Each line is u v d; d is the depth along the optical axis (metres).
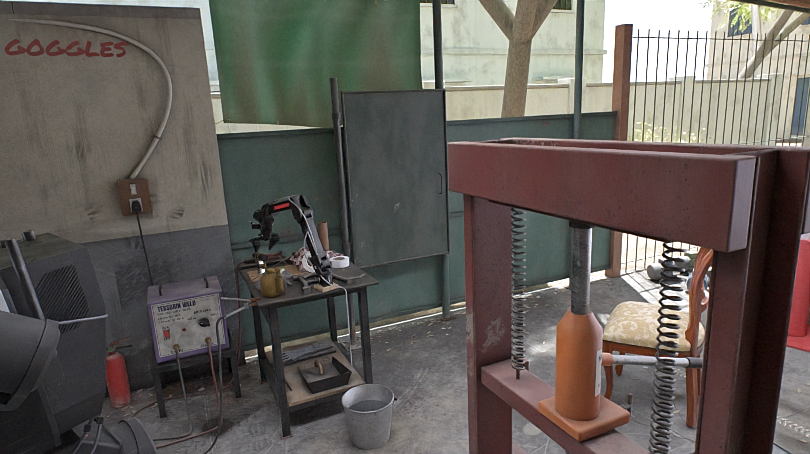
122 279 2.947
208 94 2.959
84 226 2.817
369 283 2.554
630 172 0.637
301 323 3.523
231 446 2.514
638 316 2.574
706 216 0.554
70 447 0.832
